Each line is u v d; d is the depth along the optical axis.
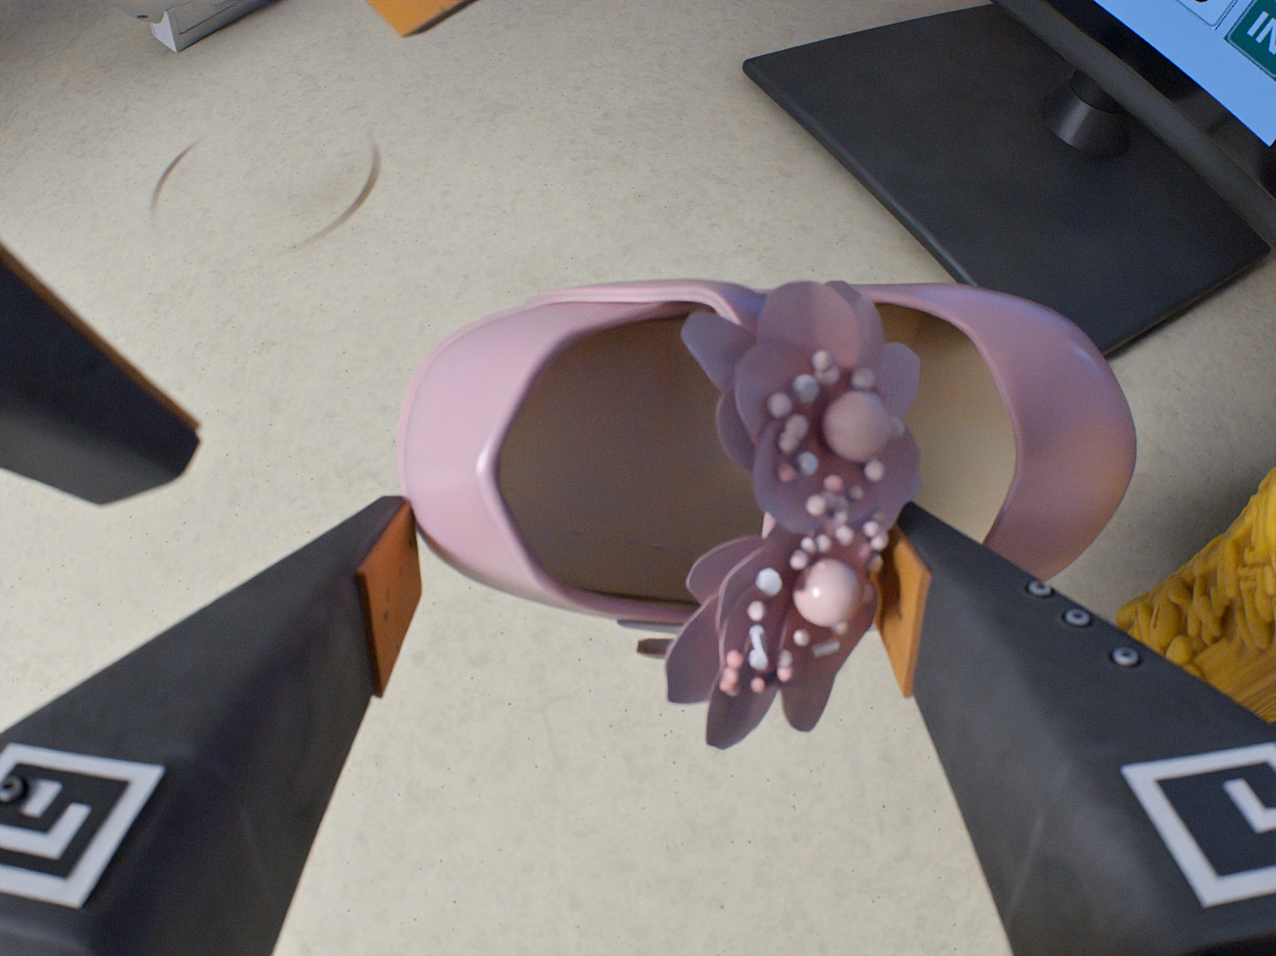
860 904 0.228
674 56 0.409
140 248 0.339
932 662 0.103
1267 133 0.226
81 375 0.053
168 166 0.365
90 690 0.075
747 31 0.424
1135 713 0.072
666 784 0.245
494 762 0.246
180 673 0.079
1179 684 0.076
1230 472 0.304
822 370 0.107
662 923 0.225
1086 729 0.070
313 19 0.424
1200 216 0.361
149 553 0.272
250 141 0.373
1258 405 0.321
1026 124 0.382
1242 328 0.342
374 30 0.418
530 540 0.133
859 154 0.362
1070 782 0.066
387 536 0.116
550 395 0.133
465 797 0.240
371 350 0.315
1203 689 0.074
